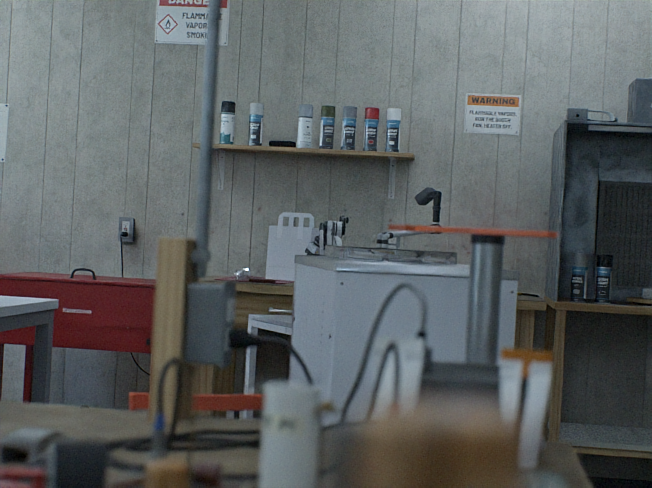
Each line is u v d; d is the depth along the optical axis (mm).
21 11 5882
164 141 5800
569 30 5581
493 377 1383
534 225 5599
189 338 1604
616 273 5400
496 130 5615
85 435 1472
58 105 5860
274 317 4715
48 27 5866
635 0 5547
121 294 5157
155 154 5805
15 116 5885
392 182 5669
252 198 5751
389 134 5517
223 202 5767
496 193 5619
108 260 5832
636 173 5382
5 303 4045
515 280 3056
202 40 5776
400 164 5670
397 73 5672
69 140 5854
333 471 365
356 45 5694
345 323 2982
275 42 5738
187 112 5787
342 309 2981
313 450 1029
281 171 5735
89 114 5842
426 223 5656
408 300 3010
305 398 1021
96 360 5839
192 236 5784
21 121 5882
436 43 5651
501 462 265
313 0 5717
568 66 5581
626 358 5551
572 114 4940
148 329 5143
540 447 1350
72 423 1554
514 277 3056
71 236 5855
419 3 5660
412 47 5664
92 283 5168
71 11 5853
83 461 939
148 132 5809
